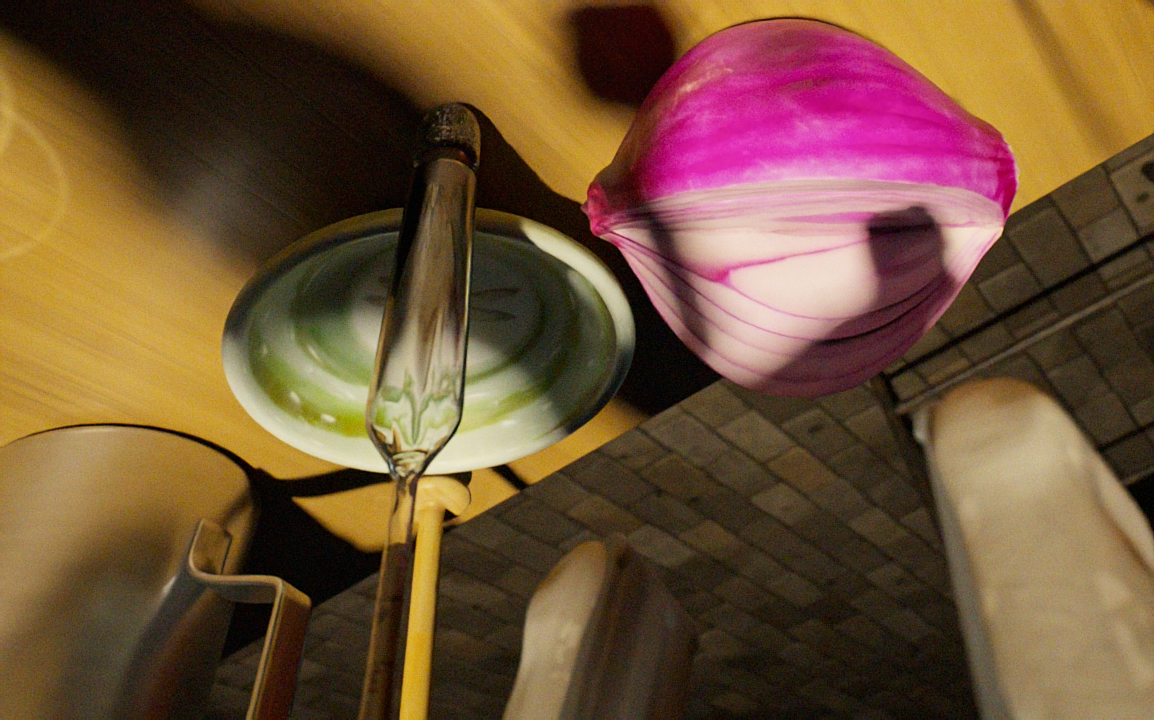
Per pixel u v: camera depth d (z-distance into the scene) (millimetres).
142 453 200
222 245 179
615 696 71
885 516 1864
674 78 138
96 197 167
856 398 1585
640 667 75
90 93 154
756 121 118
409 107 166
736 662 2188
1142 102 195
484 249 178
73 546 179
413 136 170
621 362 183
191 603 188
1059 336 1568
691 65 136
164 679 174
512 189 182
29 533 179
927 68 180
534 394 200
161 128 161
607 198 136
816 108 118
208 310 189
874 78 124
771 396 1540
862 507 1823
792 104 119
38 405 198
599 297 178
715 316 138
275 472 226
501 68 164
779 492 1739
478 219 155
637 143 136
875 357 139
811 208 129
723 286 139
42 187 164
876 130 115
